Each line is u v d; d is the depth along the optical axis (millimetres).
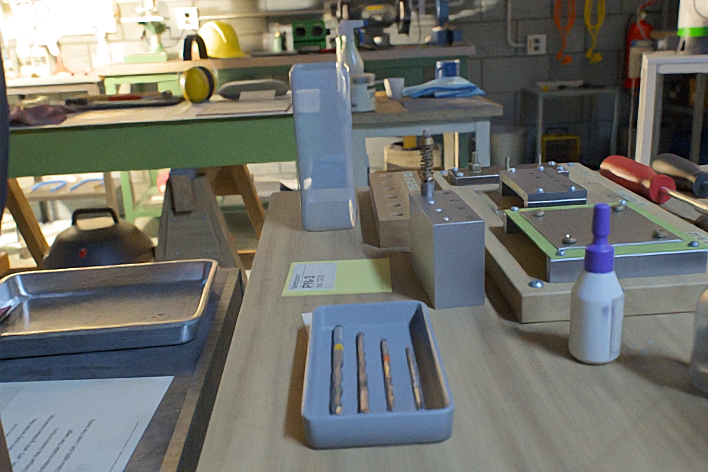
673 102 4005
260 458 280
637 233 419
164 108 1931
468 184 630
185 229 1766
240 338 389
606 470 261
